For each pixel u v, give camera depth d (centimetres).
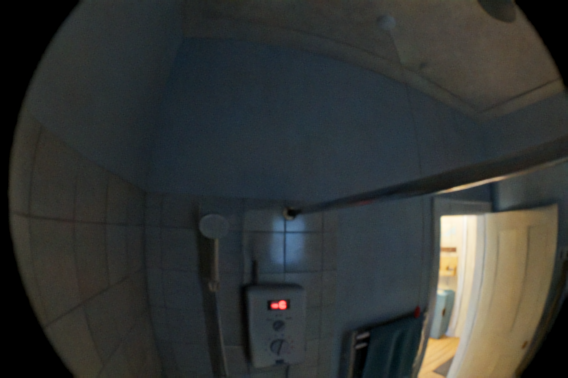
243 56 93.0
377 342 84.5
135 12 30.7
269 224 86.6
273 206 88.0
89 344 19.9
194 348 69.6
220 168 84.3
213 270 66.5
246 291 75.7
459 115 143.8
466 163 136.7
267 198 88.5
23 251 7.9
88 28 15.8
